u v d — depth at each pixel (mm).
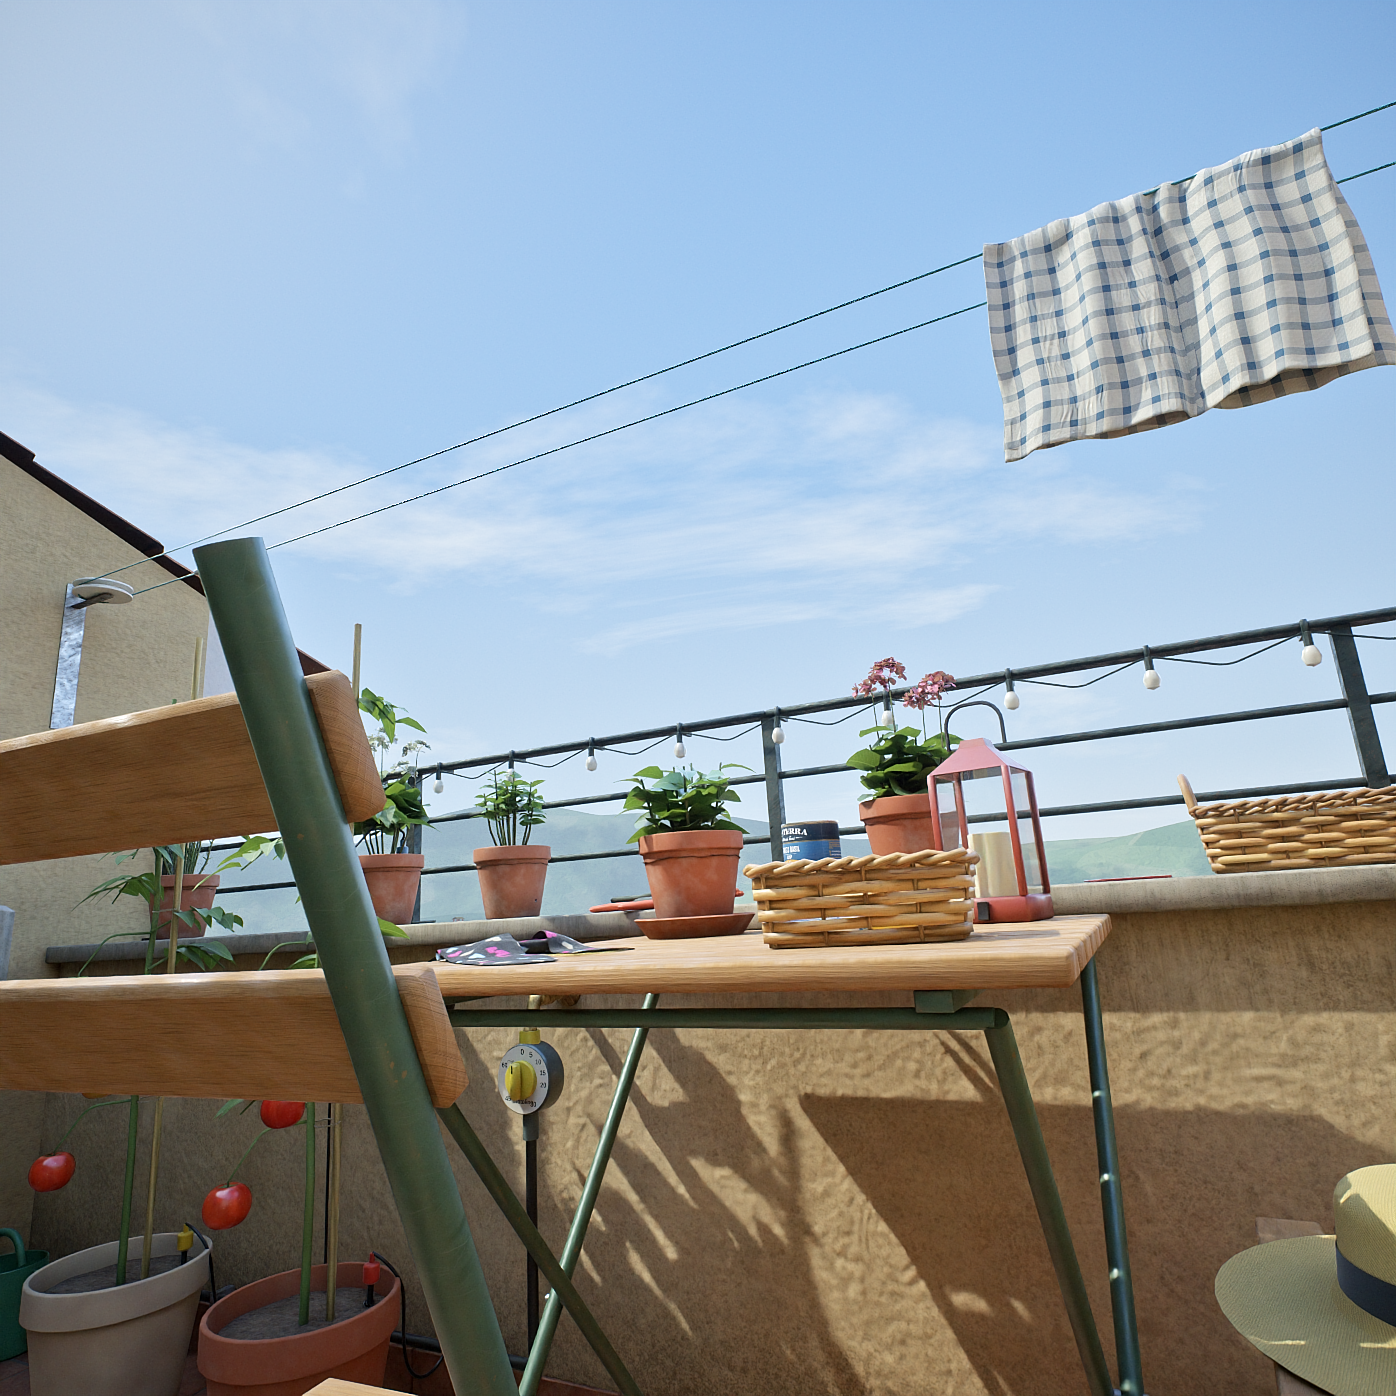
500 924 1466
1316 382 1008
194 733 262
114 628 2311
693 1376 1214
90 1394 1289
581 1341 1298
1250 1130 984
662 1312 1251
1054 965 500
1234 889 1004
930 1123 1137
